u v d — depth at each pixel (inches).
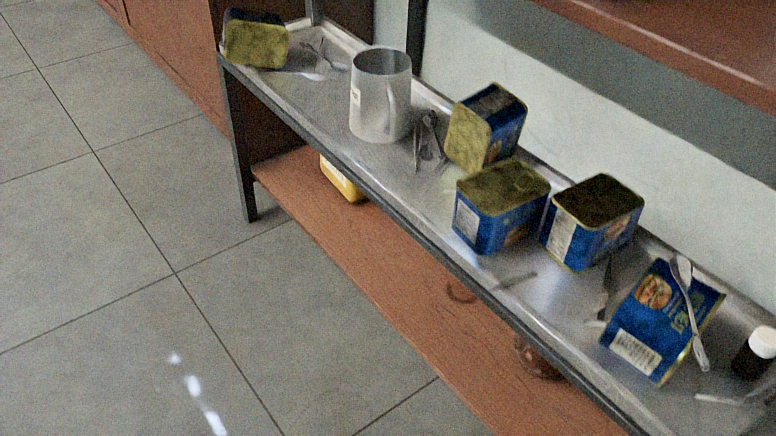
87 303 55.31
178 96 81.06
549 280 33.11
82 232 61.92
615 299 31.58
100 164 70.05
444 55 62.34
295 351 52.18
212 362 51.14
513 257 34.30
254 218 63.54
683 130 44.18
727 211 43.94
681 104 43.49
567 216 32.11
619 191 33.61
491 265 33.80
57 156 70.90
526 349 41.87
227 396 48.86
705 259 47.04
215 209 65.03
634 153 48.40
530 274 32.92
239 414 47.75
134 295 56.14
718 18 30.17
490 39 56.16
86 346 51.94
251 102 65.71
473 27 57.32
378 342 53.11
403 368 51.25
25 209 64.17
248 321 54.36
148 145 72.96
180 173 69.28
